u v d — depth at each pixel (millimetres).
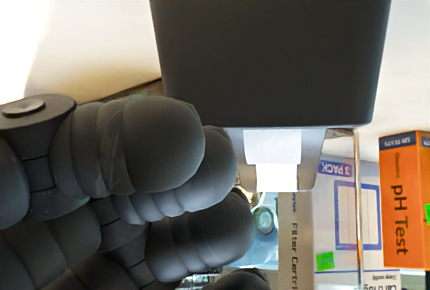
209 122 125
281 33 122
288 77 122
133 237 84
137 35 235
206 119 125
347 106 121
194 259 92
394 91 314
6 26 228
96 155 61
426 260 397
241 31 123
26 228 74
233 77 123
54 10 211
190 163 63
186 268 94
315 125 121
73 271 90
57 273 78
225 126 124
